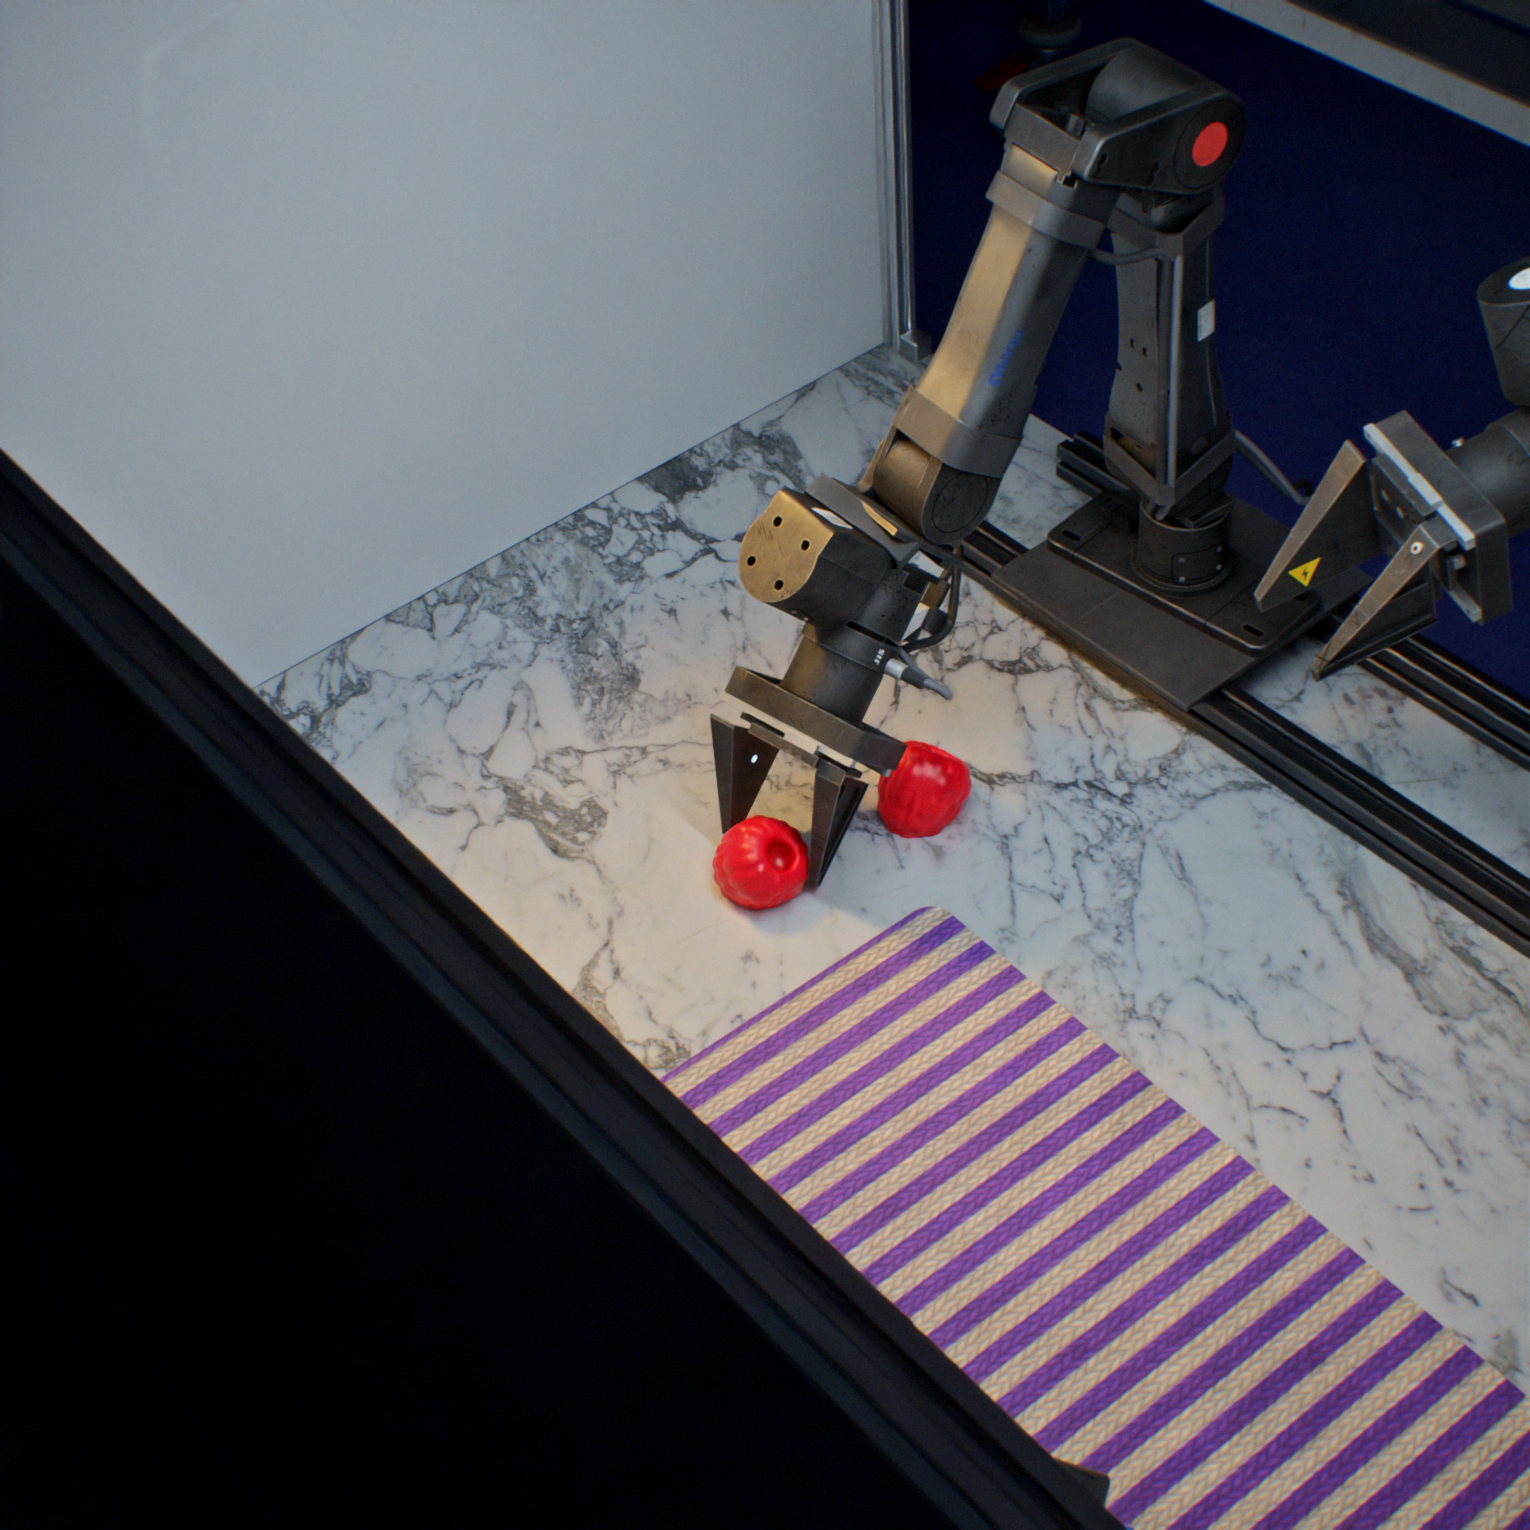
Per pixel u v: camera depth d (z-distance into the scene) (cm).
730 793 156.4
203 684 69.0
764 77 176.7
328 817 64.9
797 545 145.0
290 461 166.5
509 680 173.8
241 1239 97.3
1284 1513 124.3
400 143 158.9
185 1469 212.2
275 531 168.8
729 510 186.1
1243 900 154.5
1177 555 166.7
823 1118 144.1
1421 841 153.0
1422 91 86.3
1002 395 145.5
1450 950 150.5
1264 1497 125.0
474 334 171.4
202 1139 93.4
